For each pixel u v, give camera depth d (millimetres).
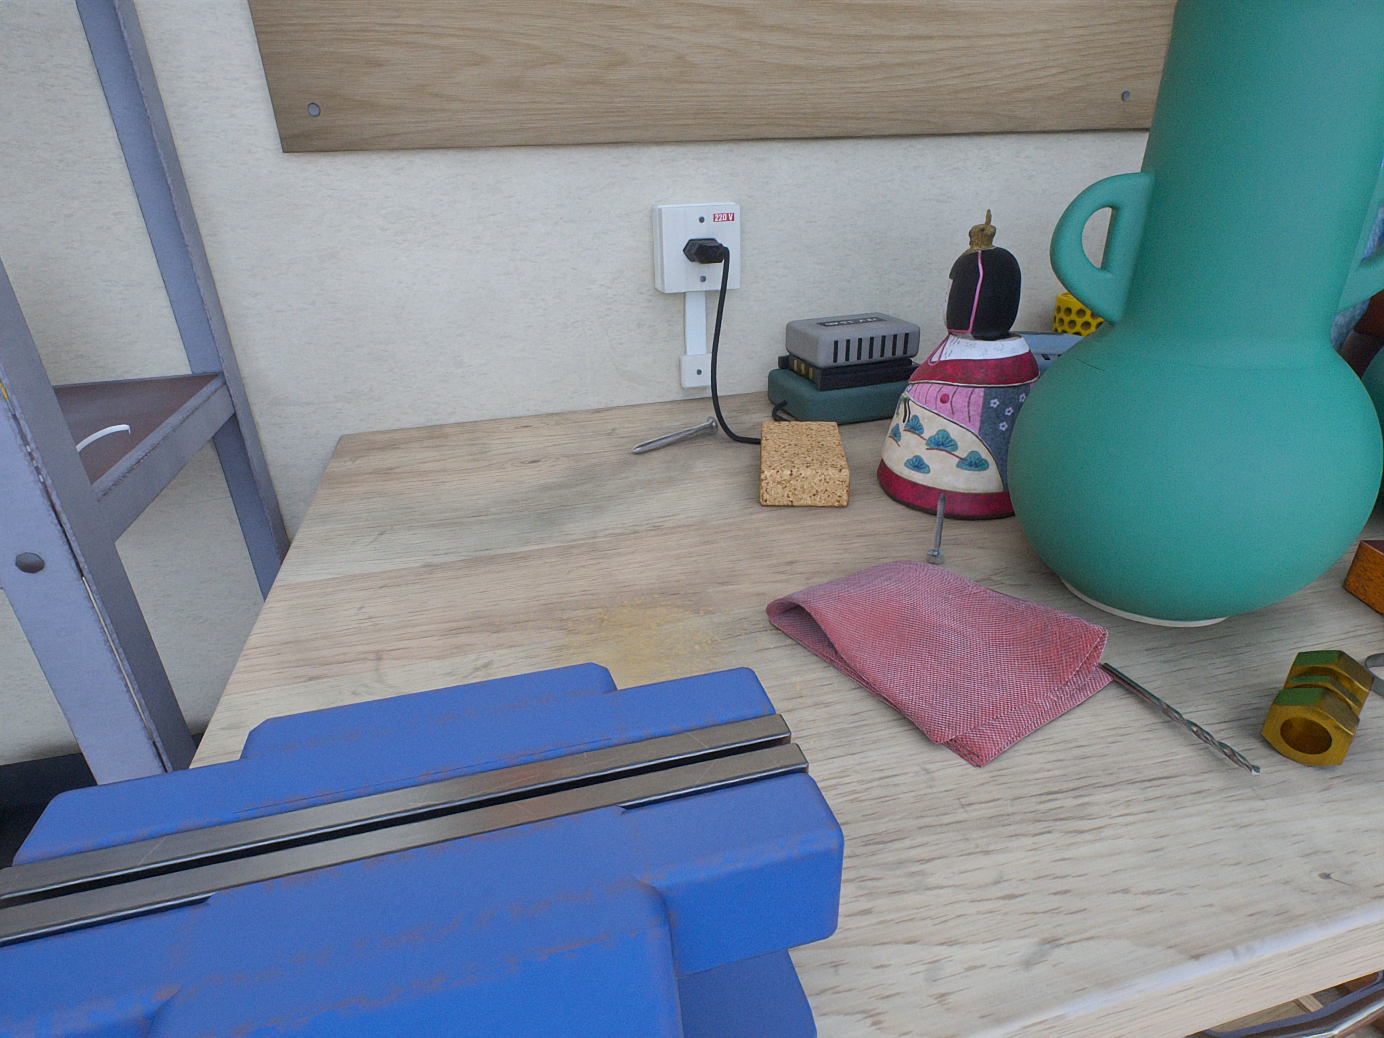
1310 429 328
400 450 681
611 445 678
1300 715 308
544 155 676
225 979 112
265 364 689
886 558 479
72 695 420
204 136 609
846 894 265
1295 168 308
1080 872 270
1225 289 333
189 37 582
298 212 647
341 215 656
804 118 703
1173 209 339
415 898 124
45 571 390
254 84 604
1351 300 361
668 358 781
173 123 601
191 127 605
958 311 505
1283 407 329
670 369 786
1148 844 280
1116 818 291
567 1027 117
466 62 620
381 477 625
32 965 115
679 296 757
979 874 270
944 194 783
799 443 586
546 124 652
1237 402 333
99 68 569
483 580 468
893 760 322
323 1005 108
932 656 372
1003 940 248
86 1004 110
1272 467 328
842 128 715
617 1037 119
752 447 663
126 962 115
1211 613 377
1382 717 337
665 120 674
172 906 125
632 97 660
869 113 716
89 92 581
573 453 662
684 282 715
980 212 801
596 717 162
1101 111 772
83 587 399
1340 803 295
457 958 114
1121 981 235
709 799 141
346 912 122
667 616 426
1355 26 287
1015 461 416
